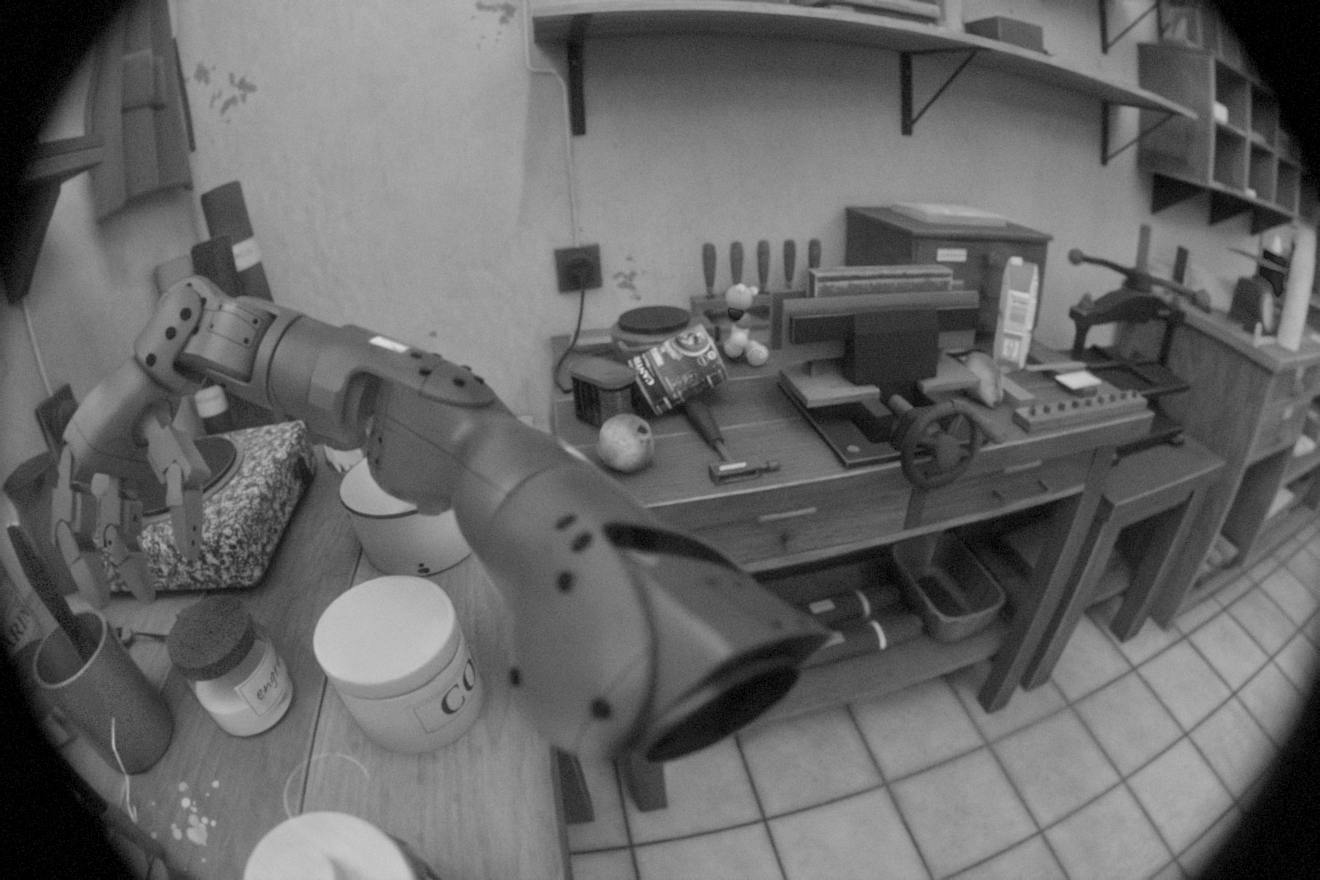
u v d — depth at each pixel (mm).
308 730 349
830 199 1190
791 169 1147
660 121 1059
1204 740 981
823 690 1199
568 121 1022
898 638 1265
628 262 1181
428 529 483
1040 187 1250
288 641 425
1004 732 1204
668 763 1251
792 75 1052
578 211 1114
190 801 270
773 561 844
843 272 764
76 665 283
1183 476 1028
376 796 309
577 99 940
